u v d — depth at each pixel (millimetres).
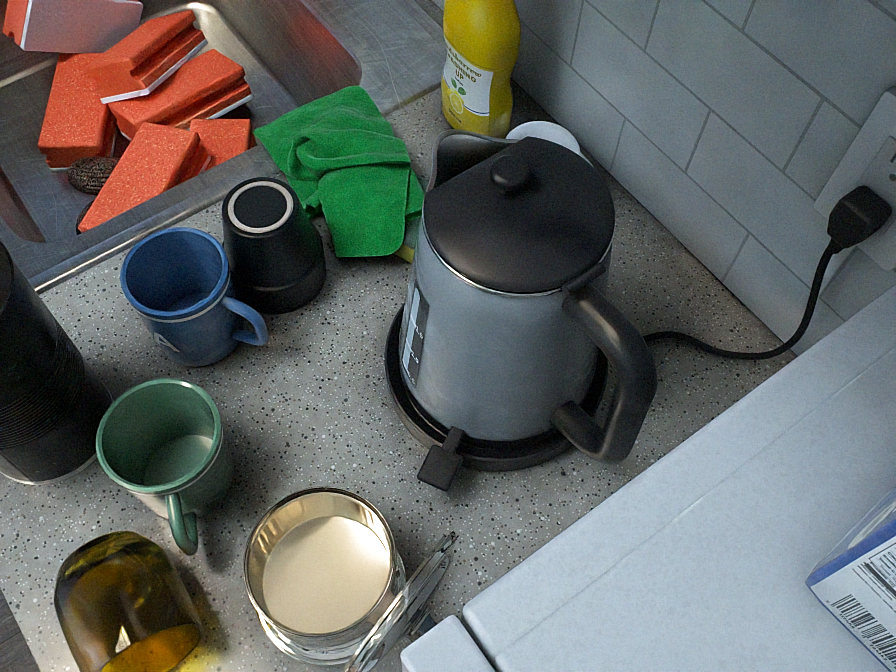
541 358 569
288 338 734
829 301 667
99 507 660
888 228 573
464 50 749
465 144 575
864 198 560
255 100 1091
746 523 386
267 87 1103
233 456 682
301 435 691
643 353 505
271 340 732
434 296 553
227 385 711
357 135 783
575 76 790
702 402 712
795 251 669
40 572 635
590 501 669
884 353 429
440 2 924
